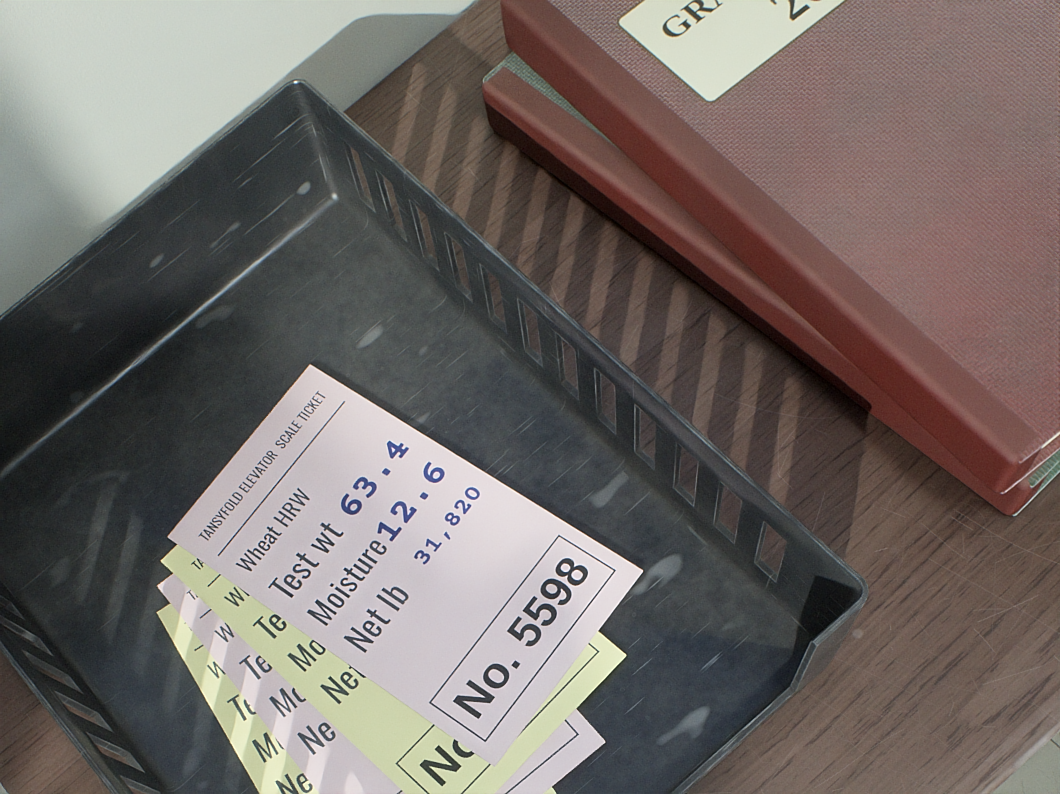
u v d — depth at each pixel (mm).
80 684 473
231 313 520
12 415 498
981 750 427
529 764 444
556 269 507
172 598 485
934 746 430
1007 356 410
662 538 462
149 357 520
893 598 447
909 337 417
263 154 487
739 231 448
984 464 414
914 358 414
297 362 509
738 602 451
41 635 482
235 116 524
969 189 429
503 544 468
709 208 455
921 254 425
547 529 467
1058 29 442
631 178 482
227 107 518
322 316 513
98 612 490
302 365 508
